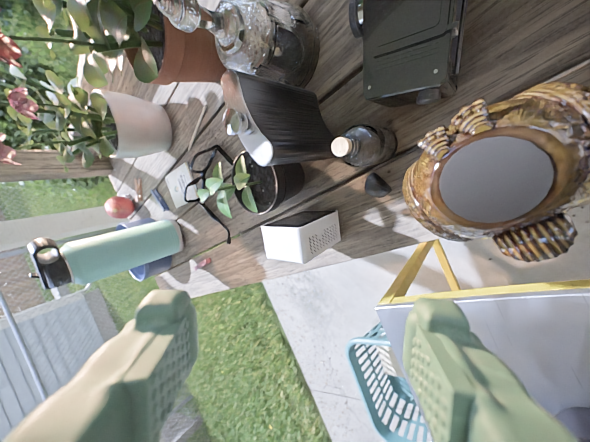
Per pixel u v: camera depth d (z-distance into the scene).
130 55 0.352
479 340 0.081
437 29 0.164
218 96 0.412
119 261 0.512
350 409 1.665
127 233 0.539
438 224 0.130
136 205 0.757
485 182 0.108
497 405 0.055
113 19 0.261
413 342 0.086
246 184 0.300
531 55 0.194
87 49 0.259
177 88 0.474
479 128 0.105
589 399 0.328
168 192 0.611
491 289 0.384
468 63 0.215
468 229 0.119
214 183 0.247
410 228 0.282
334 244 0.324
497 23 0.200
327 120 0.307
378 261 1.248
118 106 0.438
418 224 0.275
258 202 0.338
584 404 0.332
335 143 0.200
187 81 0.363
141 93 0.560
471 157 0.108
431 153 0.119
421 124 0.248
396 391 1.355
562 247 0.101
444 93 0.204
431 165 0.122
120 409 0.056
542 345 0.339
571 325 0.317
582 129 0.093
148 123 0.474
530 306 0.335
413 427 1.391
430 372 0.070
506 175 0.103
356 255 0.335
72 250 0.466
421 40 0.170
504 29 0.199
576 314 0.311
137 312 0.081
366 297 1.348
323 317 1.587
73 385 0.060
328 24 0.277
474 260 0.990
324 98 0.307
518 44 0.196
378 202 0.297
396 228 0.292
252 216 0.442
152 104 0.498
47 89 0.416
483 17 0.204
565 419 0.336
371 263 1.275
